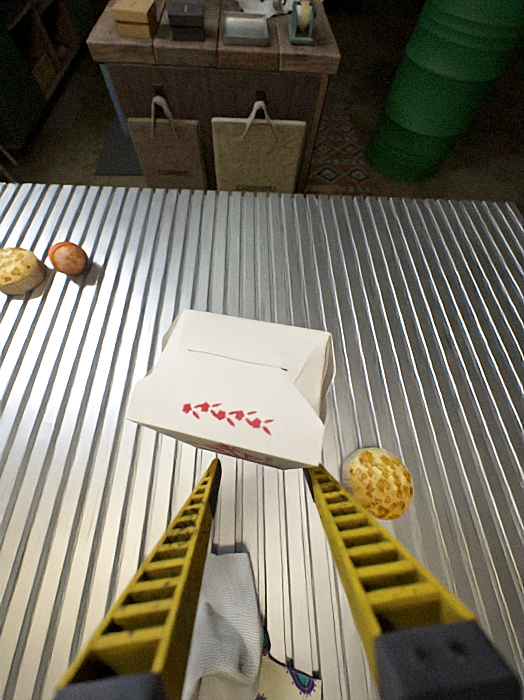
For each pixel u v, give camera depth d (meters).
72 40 2.429
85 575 0.321
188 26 0.675
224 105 0.801
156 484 0.366
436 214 0.633
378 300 0.529
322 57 0.711
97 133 2.032
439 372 0.459
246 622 0.289
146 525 0.355
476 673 0.063
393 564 0.093
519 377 0.462
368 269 0.549
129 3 0.670
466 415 0.429
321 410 0.160
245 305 0.497
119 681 0.072
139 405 0.148
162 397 0.148
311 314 0.496
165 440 0.390
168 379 0.151
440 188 1.959
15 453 0.373
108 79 0.740
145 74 0.732
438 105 1.561
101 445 0.383
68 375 0.424
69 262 0.469
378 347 0.473
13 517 0.342
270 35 0.741
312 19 0.683
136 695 0.069
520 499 0.381
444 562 0.351
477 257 0.580
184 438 0.173
